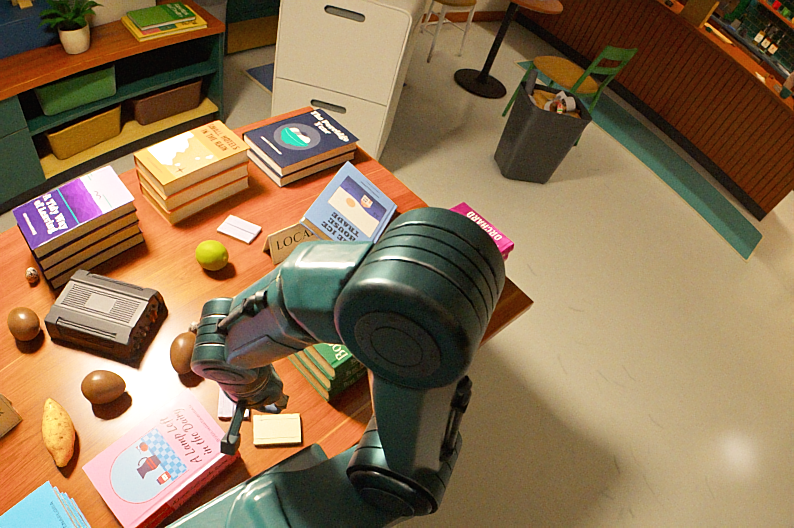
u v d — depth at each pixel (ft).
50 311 2.194
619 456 6.779
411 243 0.860
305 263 0.939
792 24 12.424
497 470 5.973
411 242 0.862
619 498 6.490
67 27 3.742
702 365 8.377
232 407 2.586
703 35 9.895
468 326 0.871
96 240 2.433
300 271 0.935
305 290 0.940
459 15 10.984
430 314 0.823
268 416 2.649
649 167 10.988
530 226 8.144
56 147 4.684
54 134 4.491
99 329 2.294
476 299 0.895
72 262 2.396
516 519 5.802
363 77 5.516
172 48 5.588
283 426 2.662
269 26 7.499
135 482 2.095
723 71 10.328
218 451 2.327
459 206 3.416
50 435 2.000
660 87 11.645
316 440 2.738
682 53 10.630
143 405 2.407
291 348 1.119
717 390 8.263
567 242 8.337
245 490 1.506
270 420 2.645
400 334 0.880
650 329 8.198
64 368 2.279
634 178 10.423
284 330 1.029
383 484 1.481
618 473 6.652
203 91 6.273
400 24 4.868
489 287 0.943
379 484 1.487
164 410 2.287
